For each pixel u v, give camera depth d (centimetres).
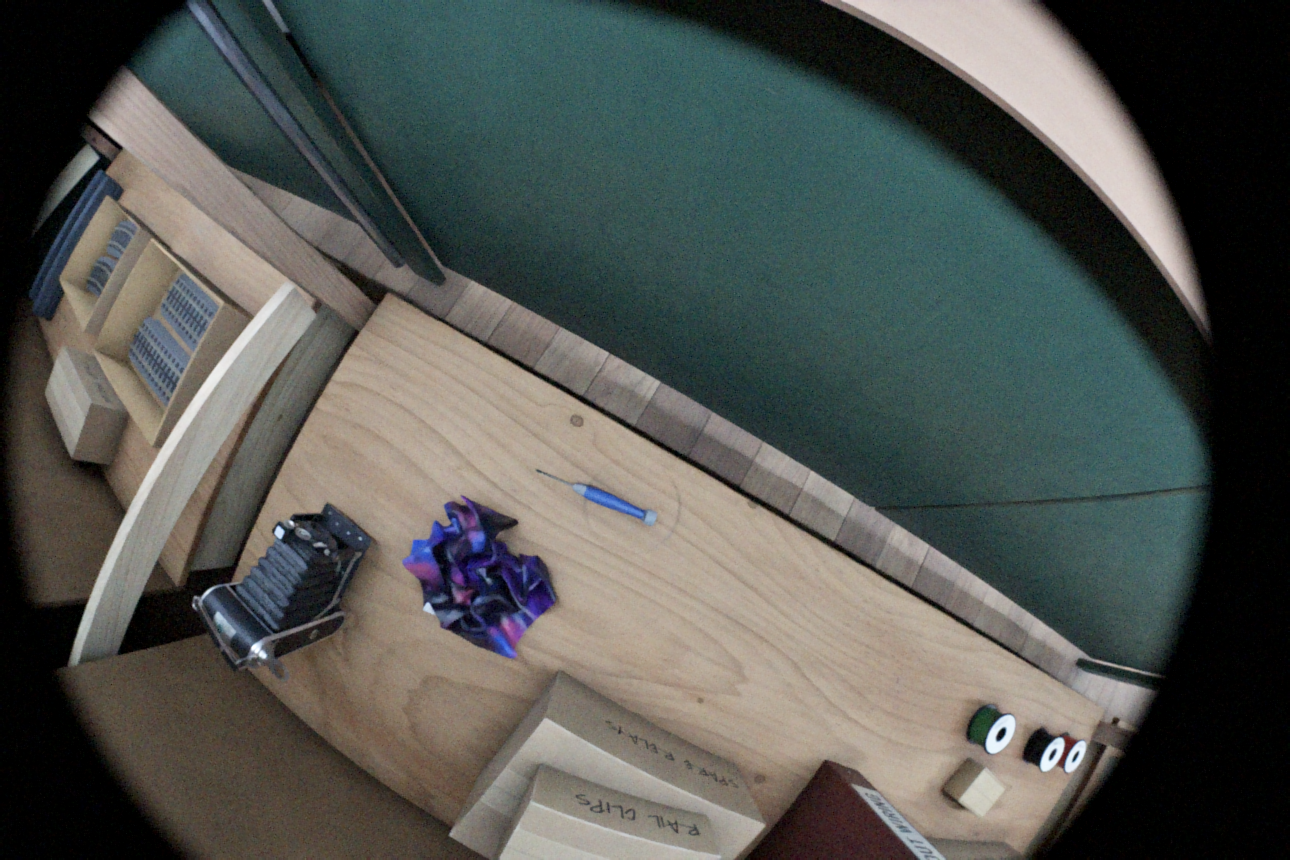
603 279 39.2
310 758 37.0
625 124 20.0
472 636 40.5
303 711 42.1
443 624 40.0
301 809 29.2
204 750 26.8
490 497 46.9
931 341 21.4
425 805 40.2
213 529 50.7
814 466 53.5
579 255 37.2
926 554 57.5
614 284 39.0
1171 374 9.8
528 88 20.3
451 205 40.1
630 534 46.1
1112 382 13.3
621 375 62.5
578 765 31.0
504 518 44.9
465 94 22.8
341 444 48.0
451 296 65.1
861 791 33.5
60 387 41.2
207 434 37.6
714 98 15.8
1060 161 8.4
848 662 43.1
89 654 25.0
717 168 19.9
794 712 42.2
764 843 38.0
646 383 62.3
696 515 46.4
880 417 32.8
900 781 39.6
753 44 12.3
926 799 38.7
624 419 61.5
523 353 63.2
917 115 11.1
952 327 19.4
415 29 18.1
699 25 12.6
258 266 52.9
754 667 43.4
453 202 39.2
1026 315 15.0
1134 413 13.2
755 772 40.9
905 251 17.4
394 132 30.7
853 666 43.0
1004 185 11.0
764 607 44.5
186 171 20.1
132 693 24.8
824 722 41.8
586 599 45.0
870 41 9.7
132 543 30.5
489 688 43.2
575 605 44.9
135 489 47.1
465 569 43.9
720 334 36.8
